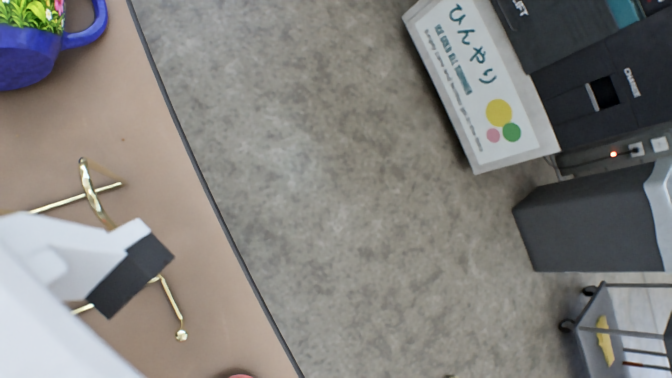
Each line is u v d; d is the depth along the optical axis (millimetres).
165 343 243
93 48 249
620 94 849
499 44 1078
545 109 1046
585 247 1337
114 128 250
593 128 947
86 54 246
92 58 248
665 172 1072
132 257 71
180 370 244
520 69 1058
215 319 264
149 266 74
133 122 258
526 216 1522
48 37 184
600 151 1634
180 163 271
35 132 220
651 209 1071
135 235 77
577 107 962
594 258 1319
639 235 1136
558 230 1414
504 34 1049
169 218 260
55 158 226
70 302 216
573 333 1536
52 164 224
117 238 71
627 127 868
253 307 280
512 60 1067
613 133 905
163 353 240
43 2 175
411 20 1314
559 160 1838
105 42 254
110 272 71
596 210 1244
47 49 187
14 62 178
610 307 1690
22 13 163
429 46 1302
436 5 1197
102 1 247
